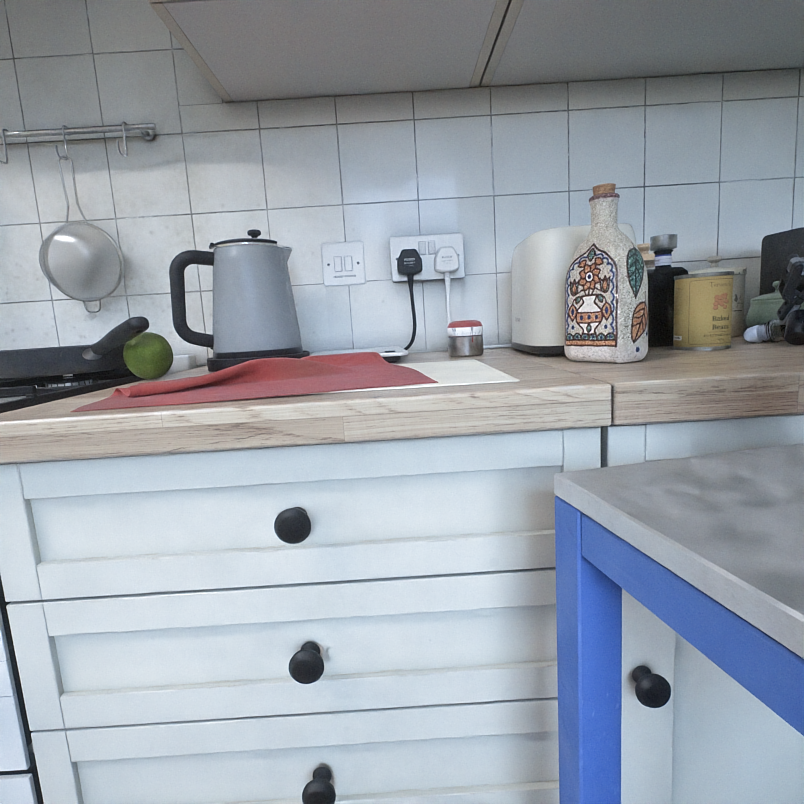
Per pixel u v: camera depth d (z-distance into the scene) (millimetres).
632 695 525
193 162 1001
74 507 496
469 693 523
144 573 499
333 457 484
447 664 526
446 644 523
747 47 899
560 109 995
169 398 518
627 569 279
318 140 998
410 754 541
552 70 940
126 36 967
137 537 502
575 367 603
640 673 516
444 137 1000
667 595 249
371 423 459
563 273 739
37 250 1022
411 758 542
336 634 520
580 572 331
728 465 346
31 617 504
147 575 499
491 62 896
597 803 359
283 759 540
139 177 1004
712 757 546
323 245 1026
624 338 601
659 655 519
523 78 965
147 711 521
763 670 197
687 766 548
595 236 624
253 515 500
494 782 548
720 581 212
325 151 1001
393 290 1043
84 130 948
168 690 518
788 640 183
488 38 818
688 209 1026
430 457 485
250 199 1013
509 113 996
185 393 554
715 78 991
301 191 1012
